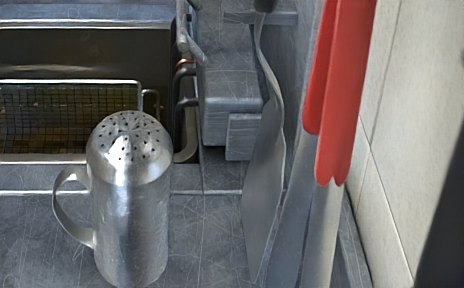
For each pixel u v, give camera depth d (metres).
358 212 0.555
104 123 0.526
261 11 0.403
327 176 0.301
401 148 0.460
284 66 0.676
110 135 0.514
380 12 0.501
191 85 0.761
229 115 0.656
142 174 0.500
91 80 0.846
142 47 0.846
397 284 0.467
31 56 0.830
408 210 0.447
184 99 0.685
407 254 0.448
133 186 0.498
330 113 0.287
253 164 0.516
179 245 0.600
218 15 0.758
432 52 0.408
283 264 0.402
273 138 0.463
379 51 0.504
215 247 0.603
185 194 0.647
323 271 0.324
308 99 0.317
